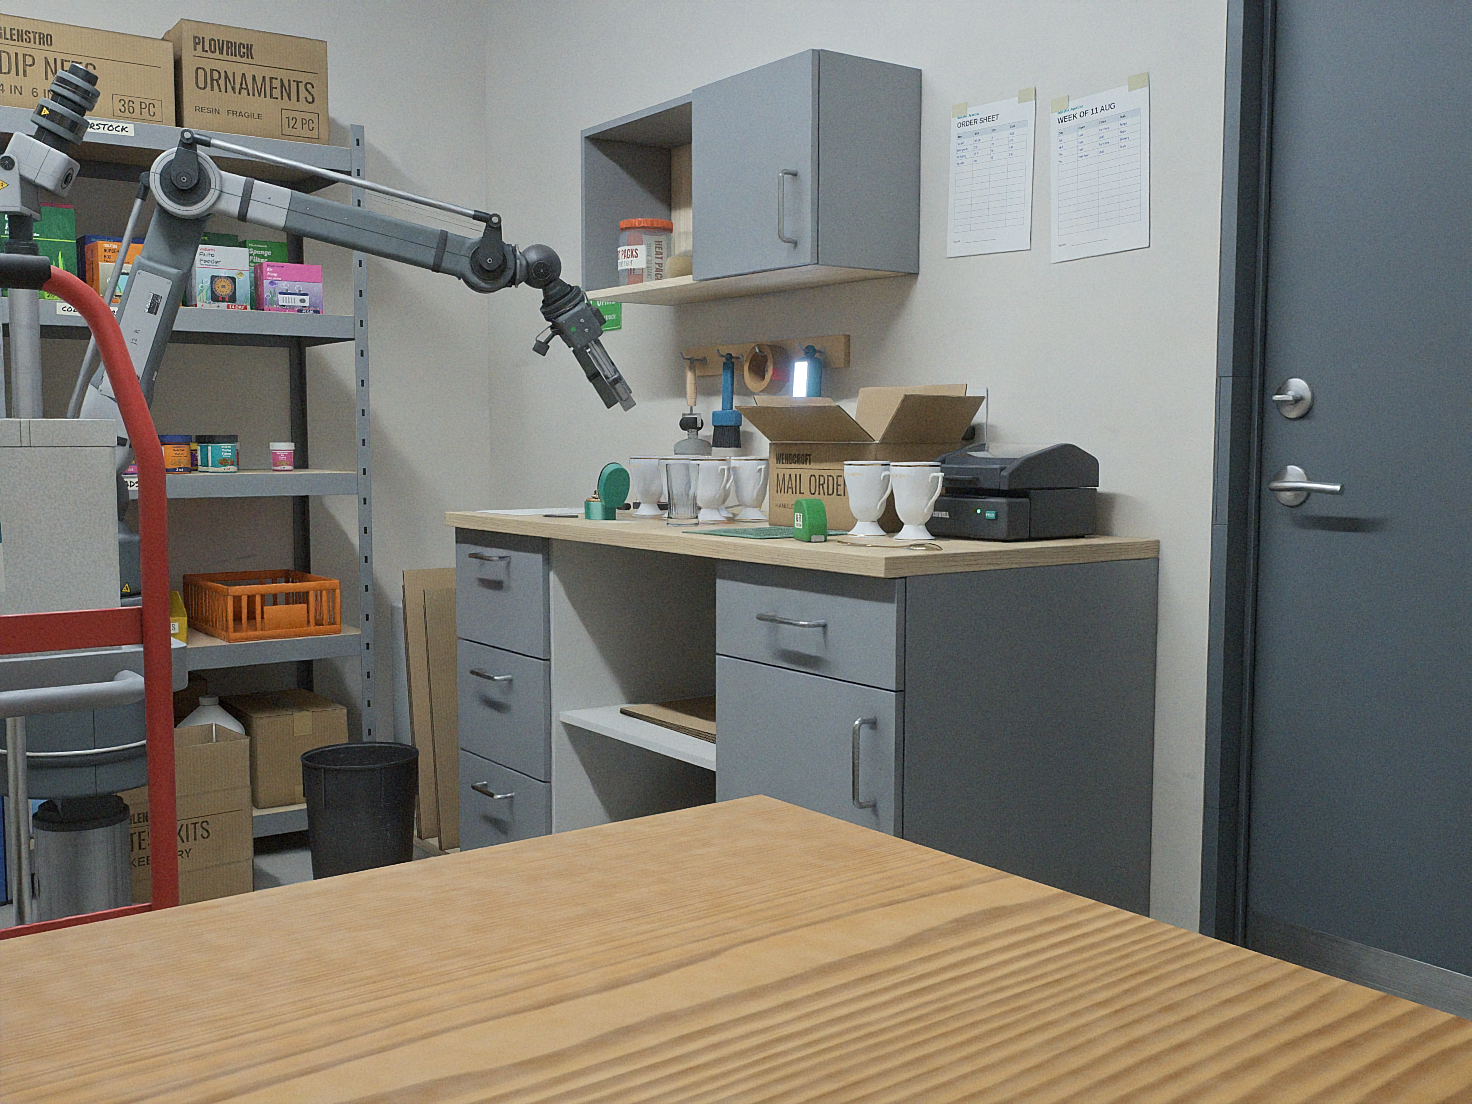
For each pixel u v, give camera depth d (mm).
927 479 2357
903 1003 733
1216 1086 640
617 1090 634
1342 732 2267
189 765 3173
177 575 3955
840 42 3049
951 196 2802
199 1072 651
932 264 2857
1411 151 2132
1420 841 2172
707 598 3215
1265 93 2303
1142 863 2477
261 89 3591
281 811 3660
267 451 4076
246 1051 673
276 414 4083
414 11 4239
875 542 2353
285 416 4099
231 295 3577
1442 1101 627
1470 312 2073
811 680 2270
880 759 2146
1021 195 2656
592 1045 681
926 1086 639
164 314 2570
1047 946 815
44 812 2575
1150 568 2434
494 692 3184
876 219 2811
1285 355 2316
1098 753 2389
